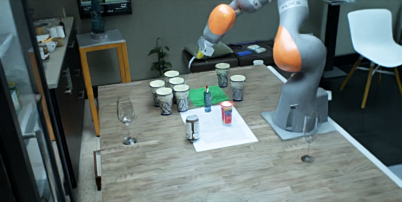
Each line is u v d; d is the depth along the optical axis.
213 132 2.000
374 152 3.288
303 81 1.887
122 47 3.445
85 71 3.419
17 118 1.274
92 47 3.359
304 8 1.866
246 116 2.133
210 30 2.087
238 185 1.617
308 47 1.798
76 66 3.864
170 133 2.011
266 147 1.856
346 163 1.716
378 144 3.390
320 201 1.509
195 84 2.543
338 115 3.872
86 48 3.345
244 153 1.820
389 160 3.180
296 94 1.895
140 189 1.624
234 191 1.585
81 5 3.973
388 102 4.065
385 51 4.090
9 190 1.328
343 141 1.871
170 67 4.546
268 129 2.001
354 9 4.733
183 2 4.262
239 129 2.014
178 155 1.831
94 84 4.439
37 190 1.393
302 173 1.668
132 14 4.201
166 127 2.068
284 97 1.942
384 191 1.542
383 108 3.956
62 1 3.998
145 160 1.808
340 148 1.820
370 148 3.343
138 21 4.246
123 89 2.526
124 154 1.860
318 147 1.836
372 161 1.720
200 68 4.059
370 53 4.095
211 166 1.742
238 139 1.929
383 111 3.901
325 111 1.994
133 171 1.737
